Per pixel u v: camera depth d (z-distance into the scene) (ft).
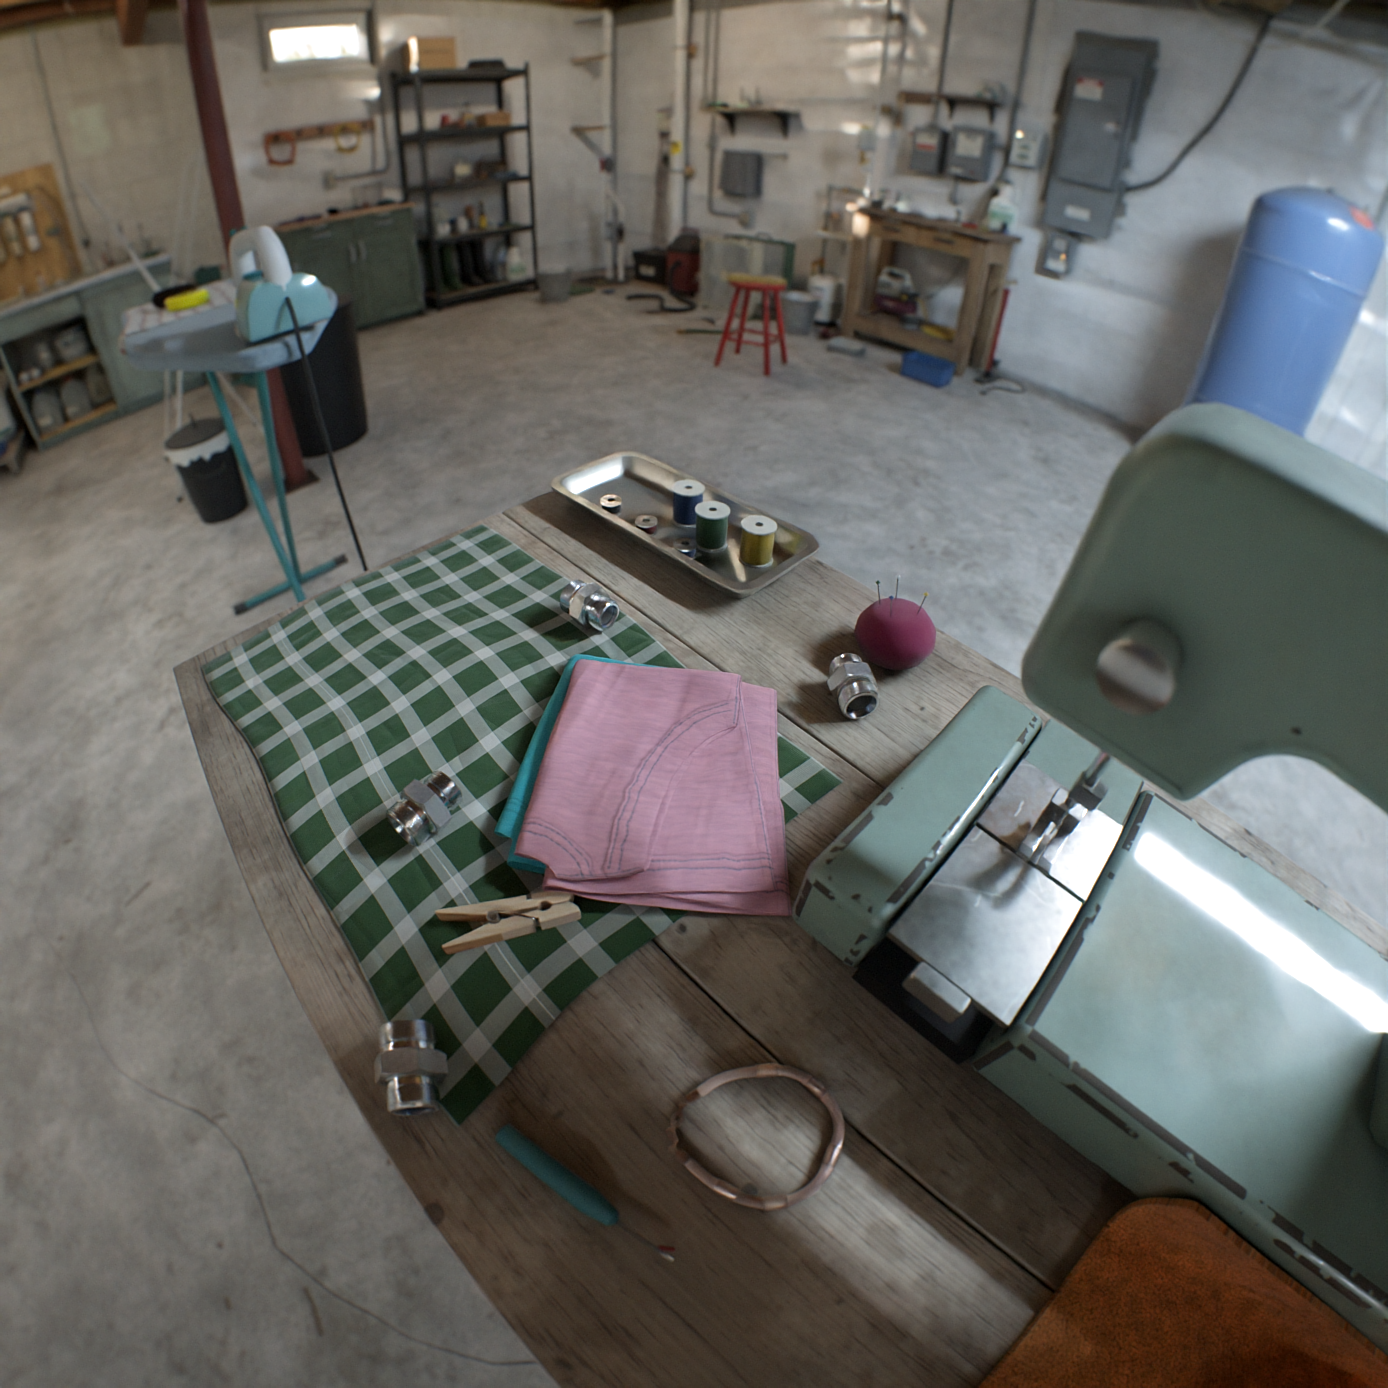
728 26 11.380
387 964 0.954
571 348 11.346
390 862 1.098
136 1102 2.412
